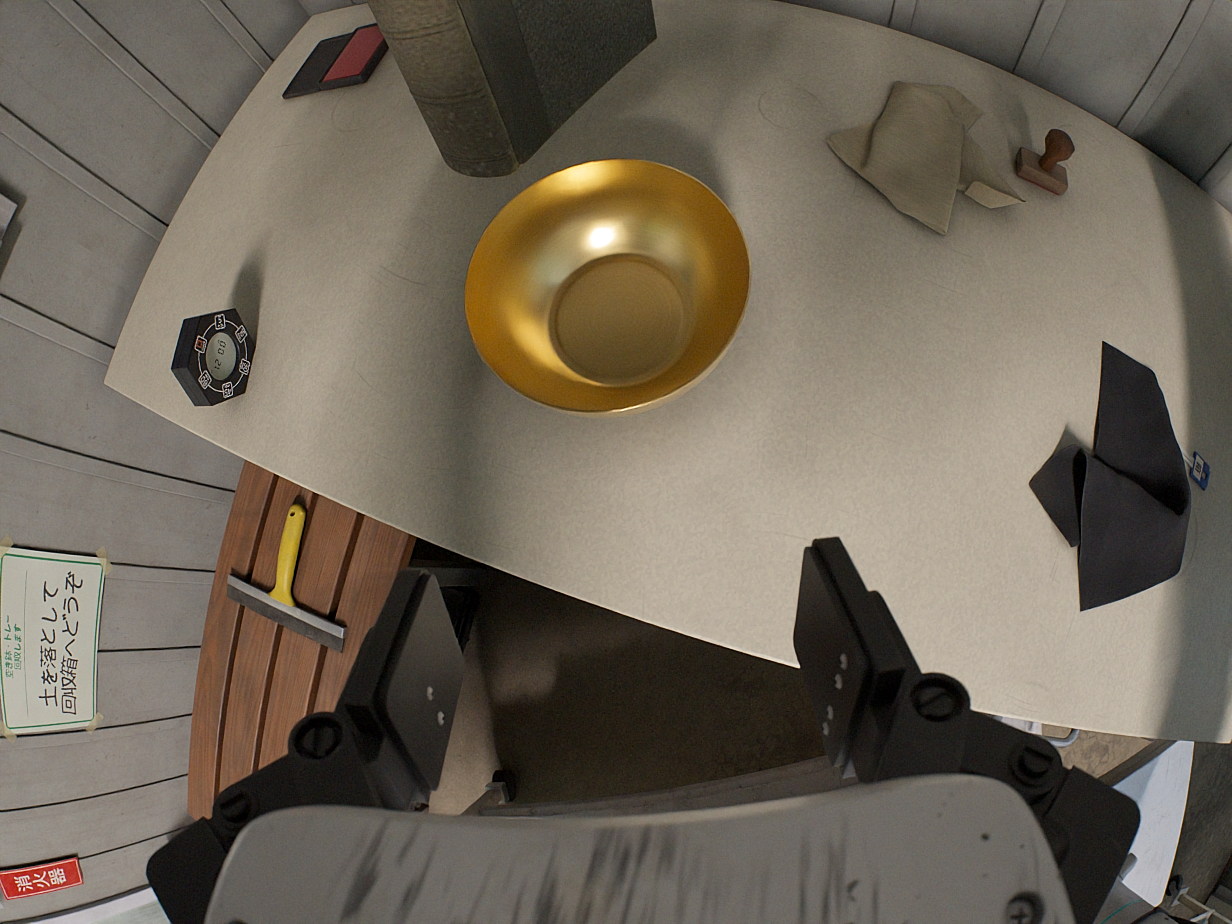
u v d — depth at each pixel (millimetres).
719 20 463
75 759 503
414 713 96
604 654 1092
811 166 416
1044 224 375
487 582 1101
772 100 434
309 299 468
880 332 383
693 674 1059
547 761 1067
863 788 54
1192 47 200
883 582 353
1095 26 284
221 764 726
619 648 1090
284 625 741
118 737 613
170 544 730
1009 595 335
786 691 1025
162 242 543
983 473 353
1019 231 378
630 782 1035
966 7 370
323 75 523
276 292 478
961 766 69
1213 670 273
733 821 51
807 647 115
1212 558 295
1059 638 320
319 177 500
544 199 385
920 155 390
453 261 448
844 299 392
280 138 531
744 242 335
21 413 412
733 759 1014
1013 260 375
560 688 1092
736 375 394
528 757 1074
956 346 372
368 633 110
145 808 656
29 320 391
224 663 755
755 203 416
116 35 329
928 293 382
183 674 783
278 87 562
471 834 52
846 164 412
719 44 456
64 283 434
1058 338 358
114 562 614
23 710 406
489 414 417
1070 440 344
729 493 380
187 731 792
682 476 387
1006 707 319
